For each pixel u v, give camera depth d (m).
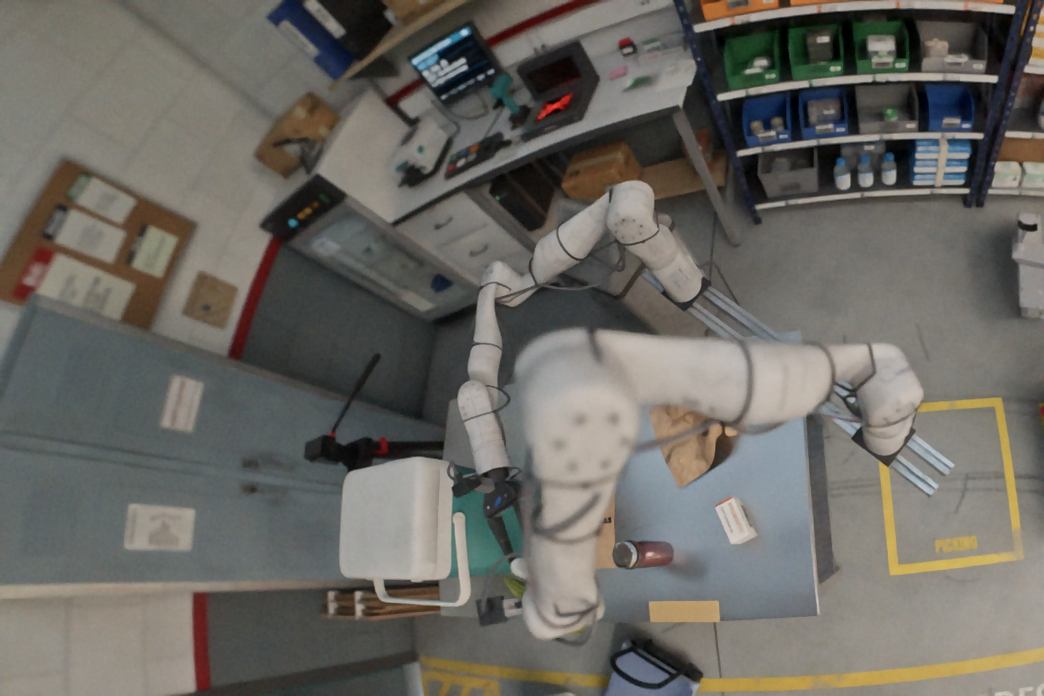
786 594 0.875
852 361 0.535
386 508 0.556
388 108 0.908
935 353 1.897
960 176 1.834
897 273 1.965
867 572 1.744
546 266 0.692
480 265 1.574
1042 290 1.795
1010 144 1.778
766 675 1.670
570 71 1.033
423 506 0.573
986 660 1.685
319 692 1.519
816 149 1.895
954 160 1.734
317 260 1.003
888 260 1.977
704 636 1.692
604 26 1.040
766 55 1.240
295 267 0.938
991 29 1.327
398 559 0.541
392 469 0.569
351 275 1.194
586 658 1.662
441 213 1.181
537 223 1.528
